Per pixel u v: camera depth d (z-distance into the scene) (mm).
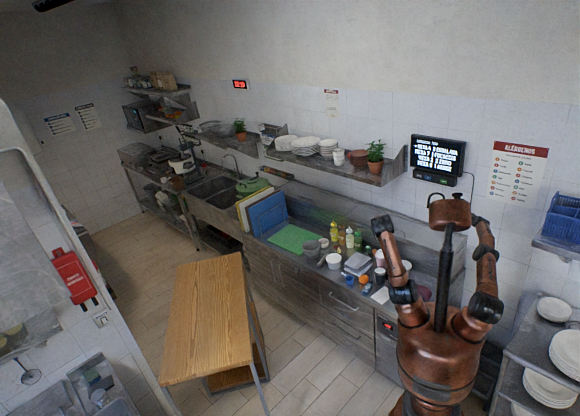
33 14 4186
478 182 2232
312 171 3333
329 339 3180
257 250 3201
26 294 858
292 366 2986
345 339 2794
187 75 4165
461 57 1977
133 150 5034
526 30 1718
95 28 4653
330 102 2793
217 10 3263
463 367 1509
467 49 1937
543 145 1887
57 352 1952
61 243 1808
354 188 3038
